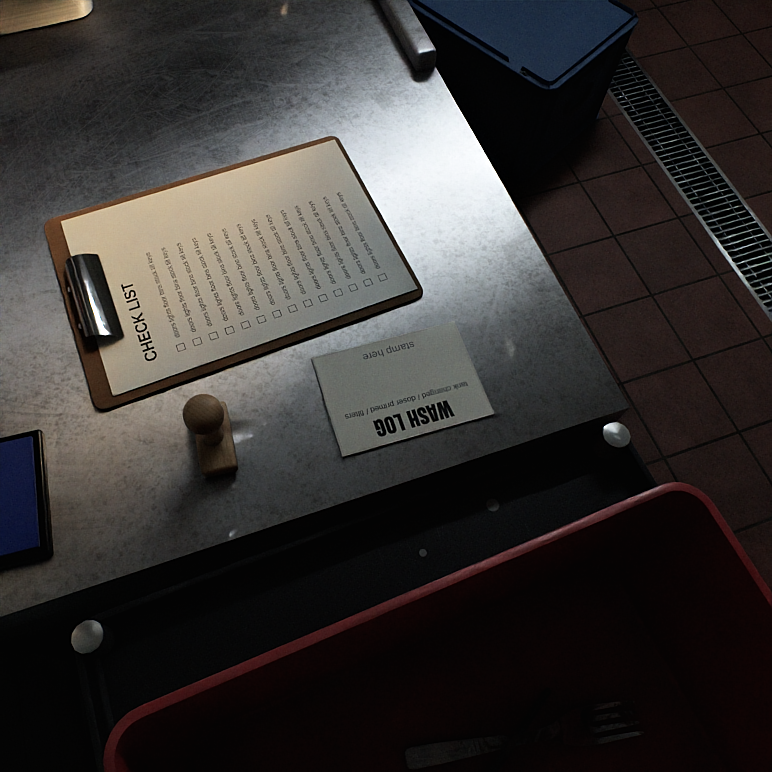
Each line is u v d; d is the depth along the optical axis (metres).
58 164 0.726
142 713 0.384
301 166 0.726
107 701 0.530
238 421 0.599
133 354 0.621
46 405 0.602
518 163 1.879
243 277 0.661
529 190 1.910
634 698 0.537
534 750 0.519
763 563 1.459
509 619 0.561
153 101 0.771
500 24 1.737
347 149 0.744
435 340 0.636
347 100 0.778
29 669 0.823
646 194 1.912
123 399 0.603
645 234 1.849
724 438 1.587
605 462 0.627
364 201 0.706
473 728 0.525
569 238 1.838
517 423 0.603
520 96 1.721
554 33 1.726
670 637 0.530
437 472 0.585
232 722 0.523
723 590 0.454
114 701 0.531
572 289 1.764
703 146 1.998
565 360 0.633
